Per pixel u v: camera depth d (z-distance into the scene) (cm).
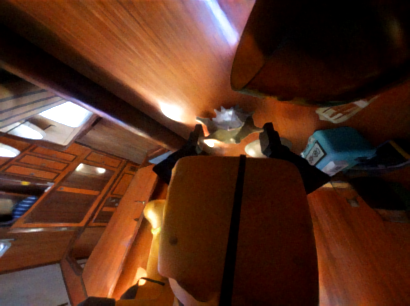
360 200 46.2
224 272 5.6
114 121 15.0
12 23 9.8
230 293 5.2
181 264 6.7
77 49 11.1
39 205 145.4
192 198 8.6
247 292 5.7
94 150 206.3
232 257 5.9
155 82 13.4
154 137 18.2
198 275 6.3
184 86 13.5
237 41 9.7
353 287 36.8
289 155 11.6
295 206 7.6
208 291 6.0
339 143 15.2
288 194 8.0
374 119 15.6
